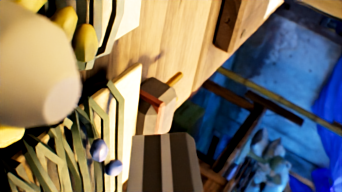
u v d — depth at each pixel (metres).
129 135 0.172
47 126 0.114
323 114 3.599
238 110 4.431
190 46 0.230
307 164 4.200
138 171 0.071
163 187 0.066
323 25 3.488
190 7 0.200
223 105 4.532
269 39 3.648
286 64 3.681
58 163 0.113
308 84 3.644
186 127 2.721
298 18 3.464
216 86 2.750
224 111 4.580
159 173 0.070
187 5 0.195
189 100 2.959
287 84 3.805
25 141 0.108
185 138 0.081
